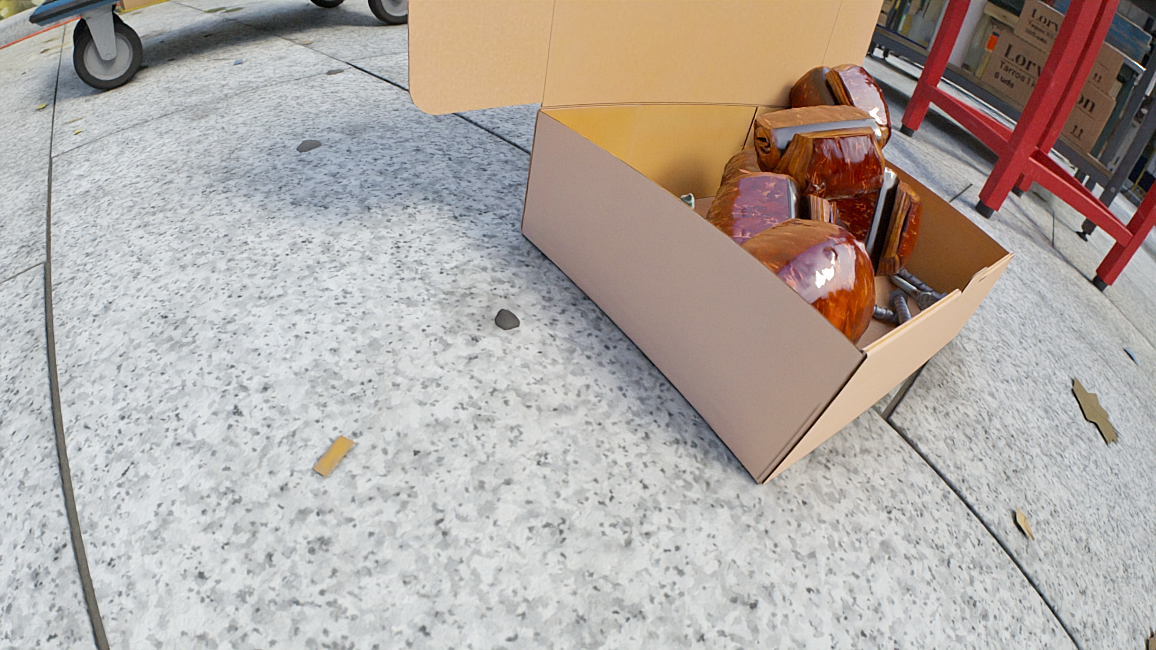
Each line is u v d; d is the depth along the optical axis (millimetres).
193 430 267
